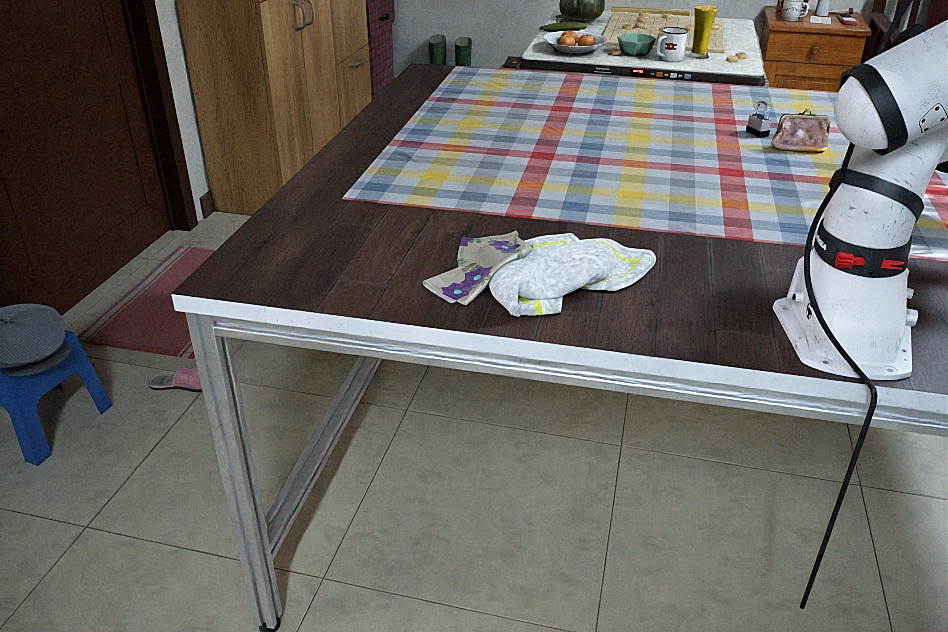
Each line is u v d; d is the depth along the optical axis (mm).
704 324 1157
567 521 1932
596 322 1160
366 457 2116
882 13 3783
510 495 2003
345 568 1811
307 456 1797
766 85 2613
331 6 3429
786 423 2239
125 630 1672
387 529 1908
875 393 1017
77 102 2610
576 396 2336
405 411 2277
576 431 2207
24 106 2396
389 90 2074
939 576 1799
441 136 1792
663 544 1873
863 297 1056
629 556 1843
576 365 1137
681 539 1886
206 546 1862
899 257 1060
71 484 2026
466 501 1985
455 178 1594
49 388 2085
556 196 1525
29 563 1817
